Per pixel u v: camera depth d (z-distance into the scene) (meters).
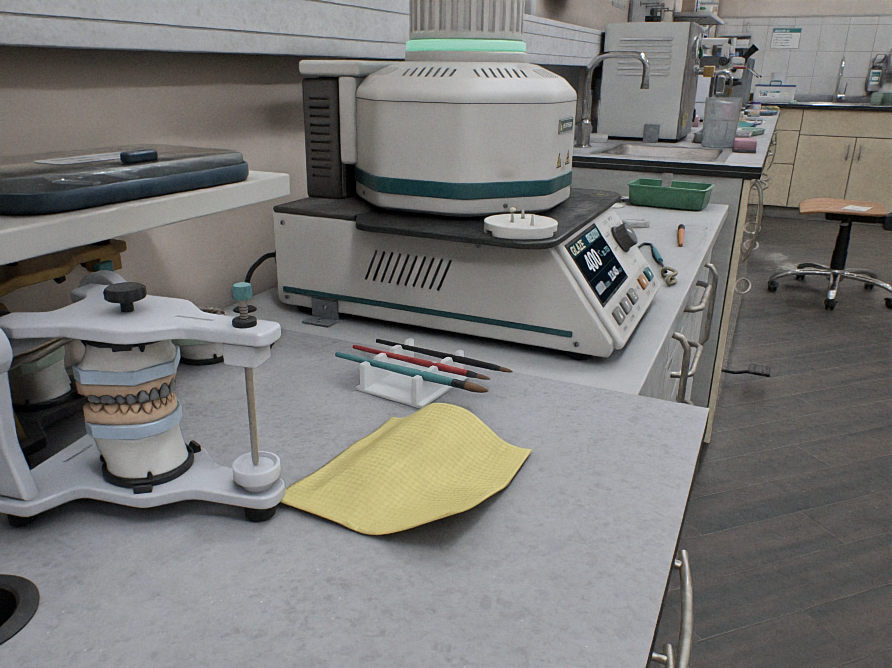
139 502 0.500
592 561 0.477
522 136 0.826
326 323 0.918
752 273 4.306
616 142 2.416
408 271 0.867
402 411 0.681
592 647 0.406
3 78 0.668
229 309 0.975
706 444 2.320
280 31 0.922
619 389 0.747
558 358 0.825
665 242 1.393
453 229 0.801
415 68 0.839
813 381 2.806
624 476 0.577
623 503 0.541
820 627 1.560
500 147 0.821
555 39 1.974
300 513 0.524
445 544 0.492
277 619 0.423
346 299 0.916
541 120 0.828
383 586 0.451
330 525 0.510
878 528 1.903
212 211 0.625
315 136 0.954
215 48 0.824
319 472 0.571
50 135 0.720
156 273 0.875
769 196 5.923
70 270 0.616
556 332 0.809
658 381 1.139
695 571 1.729
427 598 0.441
